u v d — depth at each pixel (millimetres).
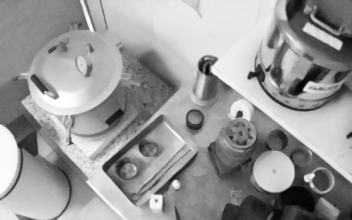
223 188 910
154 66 1460
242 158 773
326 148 542
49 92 958
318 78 466
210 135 983
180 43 1127
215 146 902
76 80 971
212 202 891
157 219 862
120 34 1475
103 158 1299
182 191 902
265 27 660
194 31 1003
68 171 1759
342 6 474
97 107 974
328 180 929
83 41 1044
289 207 565
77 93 957
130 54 1538
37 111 1380
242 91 595
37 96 967
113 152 1313
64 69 985
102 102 972
